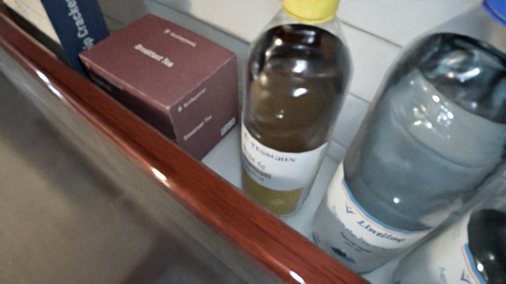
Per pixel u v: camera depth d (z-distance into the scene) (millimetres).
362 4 295
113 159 382
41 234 365
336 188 246
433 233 356
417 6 264
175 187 249
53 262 345
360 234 234
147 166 262
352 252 262
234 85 389
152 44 367
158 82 324
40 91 444
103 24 424
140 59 349
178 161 262
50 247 356
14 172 420
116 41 370
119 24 582
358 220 224
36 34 451
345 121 378
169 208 347
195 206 241
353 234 240
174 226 377
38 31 430
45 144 452
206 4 421
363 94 345
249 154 276
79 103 304
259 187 305
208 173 255
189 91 316
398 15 279
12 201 392
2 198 394
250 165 289
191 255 355
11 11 480
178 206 307
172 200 307
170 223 379
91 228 373
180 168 258
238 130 452
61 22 373
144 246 361
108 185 411
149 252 357
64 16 371
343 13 312
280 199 312
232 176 404
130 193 404
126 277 338
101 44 366
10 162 431
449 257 214
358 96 351
